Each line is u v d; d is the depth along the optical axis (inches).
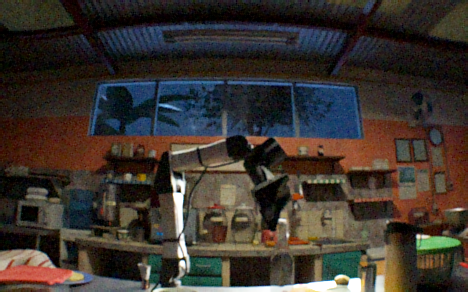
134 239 92.09
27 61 110.41
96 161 109.07
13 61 109.61
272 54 120.08
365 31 96.75
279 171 105.11
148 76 118.89
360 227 107.74
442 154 117.13
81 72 118.39
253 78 120.77
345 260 81.71
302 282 95.20
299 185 101.69
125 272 99.31
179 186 32.89
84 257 78.58
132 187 107.48
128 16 90.97
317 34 103.95
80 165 108.27
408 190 112.15
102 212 86.77
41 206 87.94
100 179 107.44
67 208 99.68
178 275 28.77
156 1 85.13
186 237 88.90
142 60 120.71
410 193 111.85
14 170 97.85
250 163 29.79
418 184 113.00
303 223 106.70
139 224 98.92
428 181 113.53
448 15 83.98
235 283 100.83
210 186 109.15
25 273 23.87
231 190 108.91
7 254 31.56
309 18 94.37
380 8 85.82
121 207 104.73
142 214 96.34
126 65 119.87
